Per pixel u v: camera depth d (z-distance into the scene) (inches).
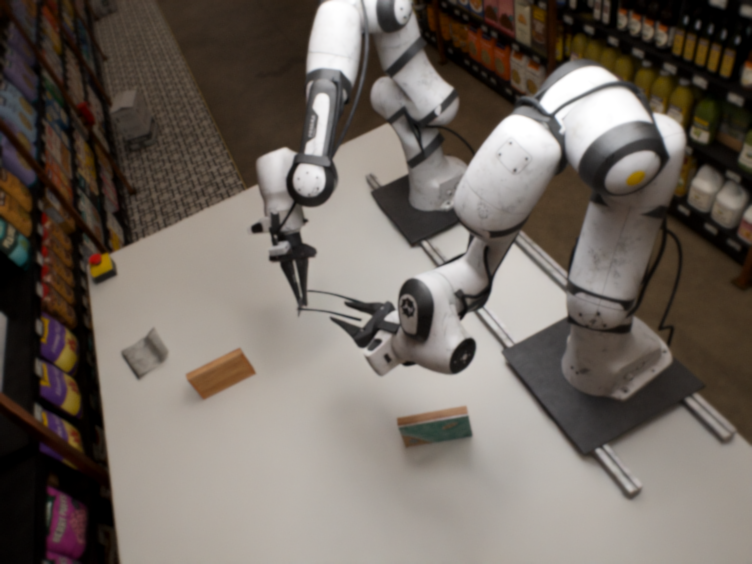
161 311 69.36
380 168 77.86
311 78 45.96
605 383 46.21
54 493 59.73
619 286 36.04
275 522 48.43
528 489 45.25
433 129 62.56
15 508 54.73
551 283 58.07
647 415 45.43
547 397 48.46
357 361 57.44
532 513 44.00
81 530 60.28
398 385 54.43
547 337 52.34
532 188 30.14
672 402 45.65
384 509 46.93
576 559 41.24
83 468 62.36
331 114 45.28
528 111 29.82
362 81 44.64
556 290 57.35
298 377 57.88
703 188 95.72
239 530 48.72
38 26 150.79
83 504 62.97
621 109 27.64
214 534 49.02
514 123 29.47
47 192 99.20
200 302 68.76
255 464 52.52
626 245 34.91
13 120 102.64
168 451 55.75
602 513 42.83
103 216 124.60
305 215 75.00
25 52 129.36
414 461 49.04
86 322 86.29
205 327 65.76
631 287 36.33
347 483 49.18
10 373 65.63
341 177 78.64
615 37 97.39
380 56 54.89
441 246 65.28
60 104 138.07
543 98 31.05
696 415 45.46
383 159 79.06
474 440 49.00
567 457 46.17
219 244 75.30
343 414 53.78
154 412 59.35
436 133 62.48
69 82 157.75
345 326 46.31
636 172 27.19
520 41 126.58
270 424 54.98
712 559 39.30
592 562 40.88
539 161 29.11
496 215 31.32
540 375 49.98
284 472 51.29
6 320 72.22
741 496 41.40
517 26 124.94
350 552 45.33
